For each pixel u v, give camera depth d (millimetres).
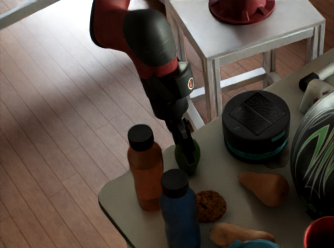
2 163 2436
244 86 2586
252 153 1344
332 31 2767
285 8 1917
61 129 2528
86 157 2414
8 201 2306
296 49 2708
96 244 2143
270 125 1332
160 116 1284
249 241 1028
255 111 1364
